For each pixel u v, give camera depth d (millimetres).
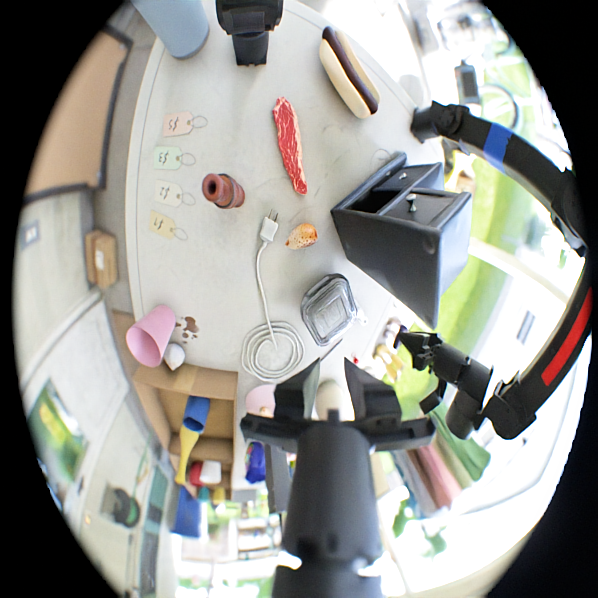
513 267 646
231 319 330
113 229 619
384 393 101
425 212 146
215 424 462
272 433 113
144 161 166
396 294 201
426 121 207
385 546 1026
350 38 158
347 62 157
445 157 711
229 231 261
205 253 263
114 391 854
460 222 122
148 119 140
